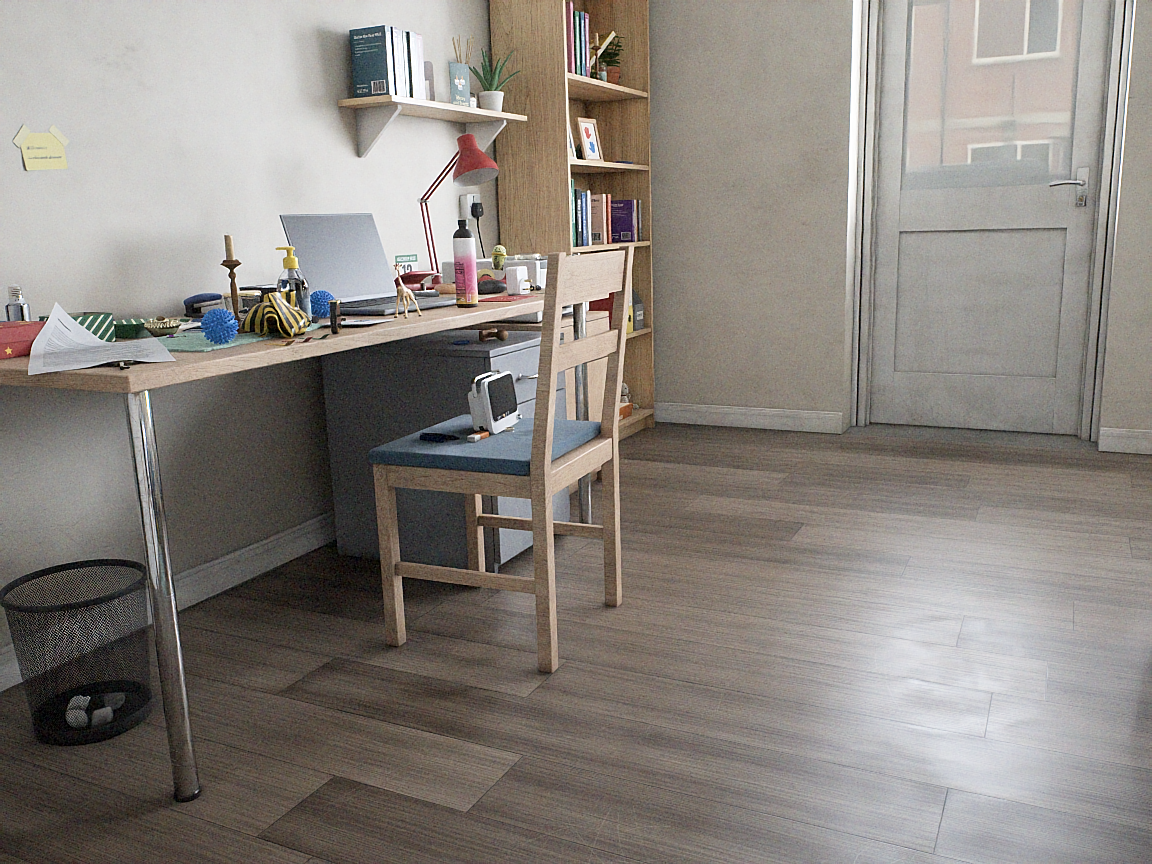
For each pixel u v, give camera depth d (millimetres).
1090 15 3759
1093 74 3793
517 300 2578
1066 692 1944
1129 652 2108
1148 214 3597
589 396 3411
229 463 2636
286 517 2846
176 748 1646
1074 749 1740
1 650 2079
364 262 2549
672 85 4283
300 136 2793
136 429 1531
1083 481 3415
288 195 2767
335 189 2940
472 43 3343
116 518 2330
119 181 2276
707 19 4160
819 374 4254
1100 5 3738
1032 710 1879
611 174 4346
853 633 2247
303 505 2907
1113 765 1687
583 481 2997
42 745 1867
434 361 2613
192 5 2428
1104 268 3946
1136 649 2121
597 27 4238
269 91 2676
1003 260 4078
